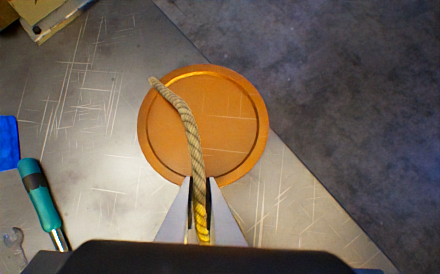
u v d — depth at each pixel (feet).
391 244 3.774
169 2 4.927
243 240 0.363
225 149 0.886
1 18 1.386
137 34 1.425
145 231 1.224
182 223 0.406
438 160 3.918
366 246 1.115
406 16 4.402
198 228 0.592
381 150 4.037
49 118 1.385
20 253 1.248
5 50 1.497
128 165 1.292
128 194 1.265
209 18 4.776
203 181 0.554
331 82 4.321
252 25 4.662
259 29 4.634
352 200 3.947
